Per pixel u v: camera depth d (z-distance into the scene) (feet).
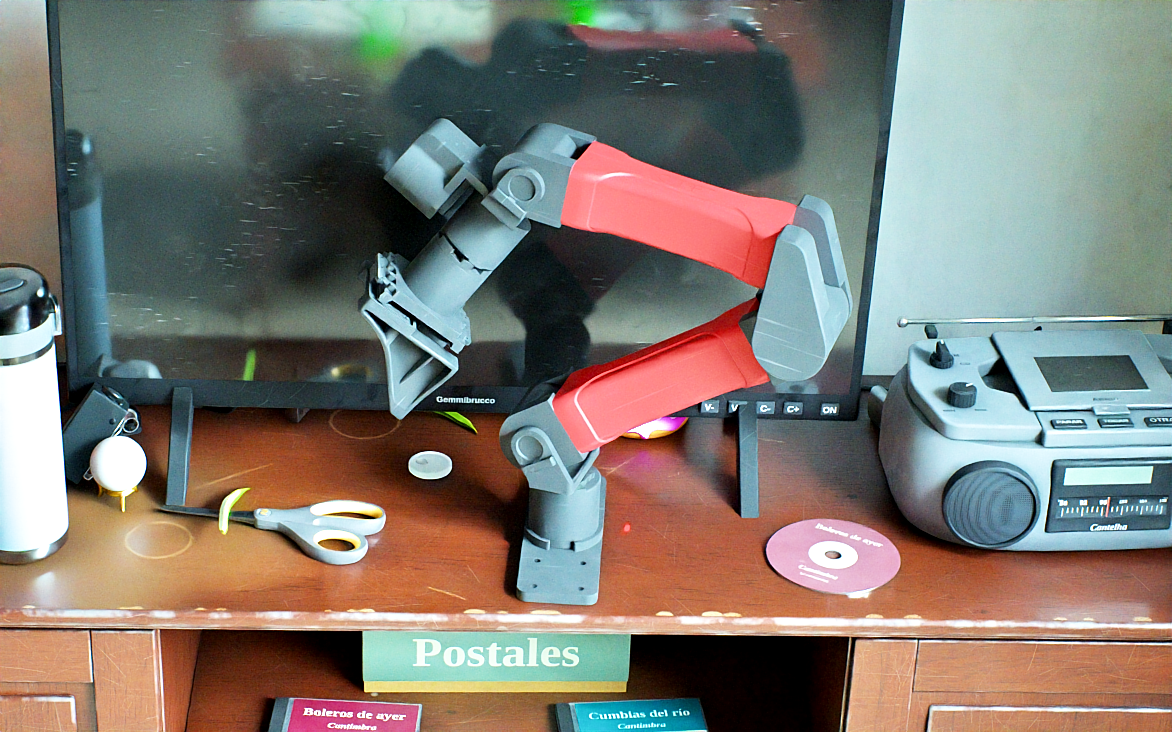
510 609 7.224
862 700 7.429
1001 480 7.373
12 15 7.971
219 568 7.354
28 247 8.360
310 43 7.214
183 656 7.976
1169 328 7.914
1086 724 7.503
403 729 8.044
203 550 7.433
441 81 7.281
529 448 7.271
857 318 7.691
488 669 8.236
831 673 7.731
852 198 7.497
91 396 7.605
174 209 7.451
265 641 8.490
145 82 7.256
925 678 7.397
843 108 7.357
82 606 7.165
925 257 8.475
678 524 7.643
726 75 7.297
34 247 8.361
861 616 7.254
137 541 7.462
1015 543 7.469
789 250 6.691
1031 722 7.493
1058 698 7.478
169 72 7.244
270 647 8.462
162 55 7.218
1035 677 7.407
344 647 8.476
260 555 7.420
